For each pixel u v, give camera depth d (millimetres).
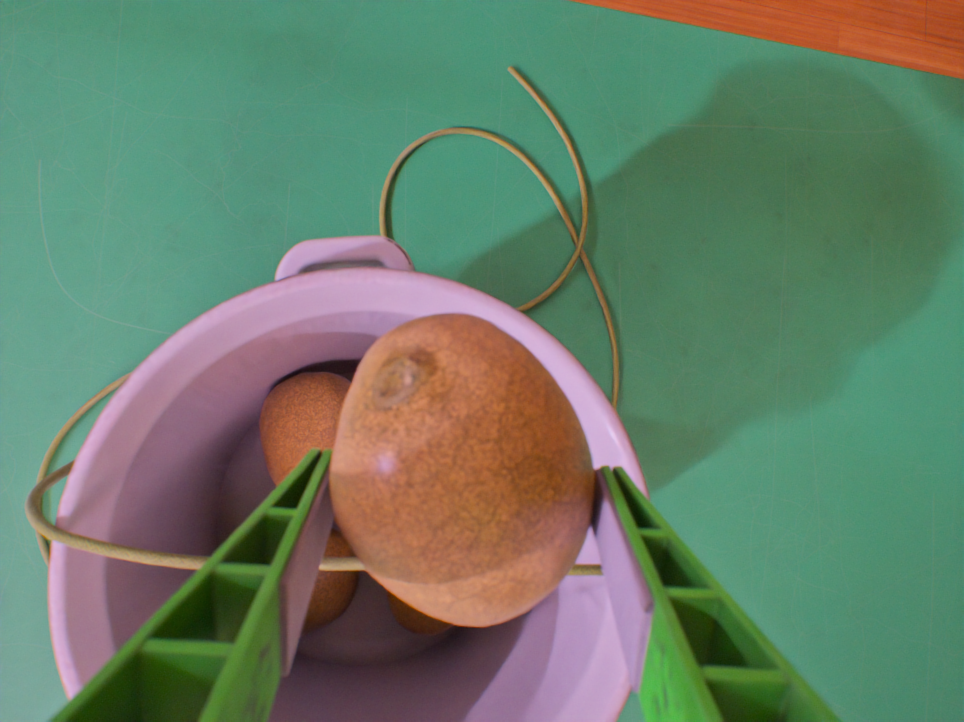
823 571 379
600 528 128
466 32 387
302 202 363
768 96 408
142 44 361
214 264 353
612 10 401
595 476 135
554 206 382
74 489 175
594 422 199
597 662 196
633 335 380
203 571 95
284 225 361
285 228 360
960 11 1384
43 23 356
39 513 178
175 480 240
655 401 377
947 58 1367
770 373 388
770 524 378
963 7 1386
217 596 97
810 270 399
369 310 201
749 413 384
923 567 387
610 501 124
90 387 338
